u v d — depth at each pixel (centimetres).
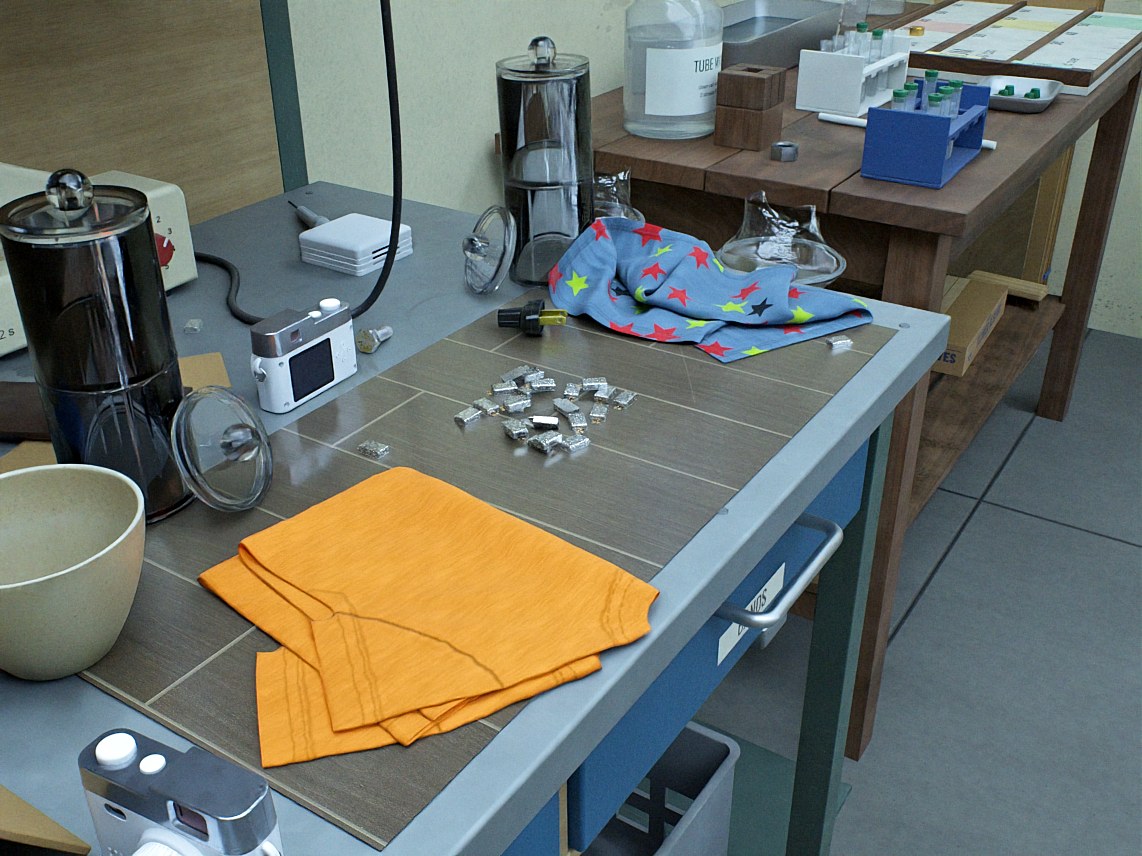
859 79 155.4
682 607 57.6
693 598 58.4
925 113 136.1
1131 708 174.0
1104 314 292.4
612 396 76.9
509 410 74.5
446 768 47.9
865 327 86.6
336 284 95.3
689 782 116.0
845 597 99.5
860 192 128.8
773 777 161.1
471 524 61.5
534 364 81.5
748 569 64.3
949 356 211.6
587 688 52.3
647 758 68.5
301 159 118.5
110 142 99.2
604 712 52.7
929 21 214.9
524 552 59.2
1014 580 202.2
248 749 49.0
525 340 85.0
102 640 52.4
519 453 70.6
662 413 75.0
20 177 81.7
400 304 91.5
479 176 155.5
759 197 134.7
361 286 94.9
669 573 59.9
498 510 62.4
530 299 91.8
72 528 56.6
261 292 93.9
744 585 75.0
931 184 129.7
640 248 95.9
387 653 53.0
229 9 105.9
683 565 60.5
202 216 109.5
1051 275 295.7
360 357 83.0
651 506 65.3
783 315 85.2
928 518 219.5
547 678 52.0
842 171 135.9
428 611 55.7
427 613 55.5
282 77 113.6
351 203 113.9
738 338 84.8
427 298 92.5
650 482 67.5
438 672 51.8
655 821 121.5
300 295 93.3
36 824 43.1
